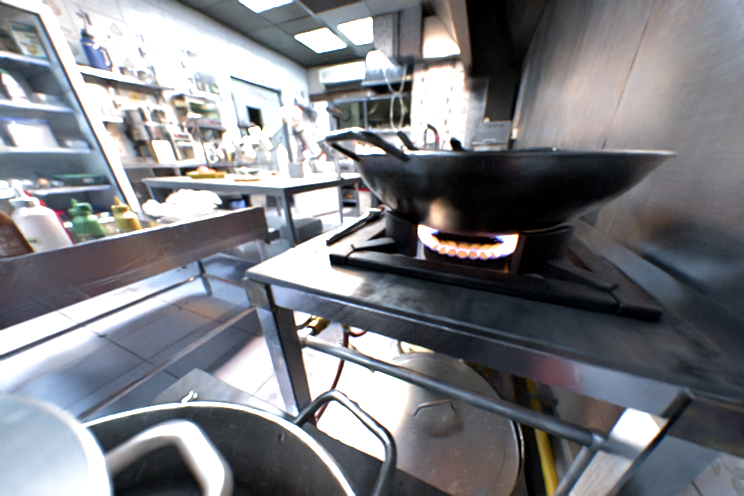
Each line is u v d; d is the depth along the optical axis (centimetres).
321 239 45.8
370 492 27.7
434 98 325.1
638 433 21.4
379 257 33.2
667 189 35.6
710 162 29.5
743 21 28.2
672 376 17.2
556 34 124.1
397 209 34.5
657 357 18.5
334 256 34.5
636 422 21.8
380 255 33.9
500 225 27.8
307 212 388.8
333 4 263.9
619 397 19.4
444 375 68.5
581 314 23.7
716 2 32.3
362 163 30.3
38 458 8.9
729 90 28.6
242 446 23.6
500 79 258.4
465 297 26.6
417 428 54.9
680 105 35.6
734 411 16.1
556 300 24.8
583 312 24.0
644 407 18.9
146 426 23.7
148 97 247.1
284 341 37.4
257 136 179.3
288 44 354.5
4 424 10.1
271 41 345.1
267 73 371.8
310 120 477.0
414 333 25.3
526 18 180.2
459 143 63.9
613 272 28.8
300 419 23.2
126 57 228.3
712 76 31.1
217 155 305.0
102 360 111.8
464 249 44.6
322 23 298.5
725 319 22.9
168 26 253.6
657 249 35.7
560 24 118.8
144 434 13.0
